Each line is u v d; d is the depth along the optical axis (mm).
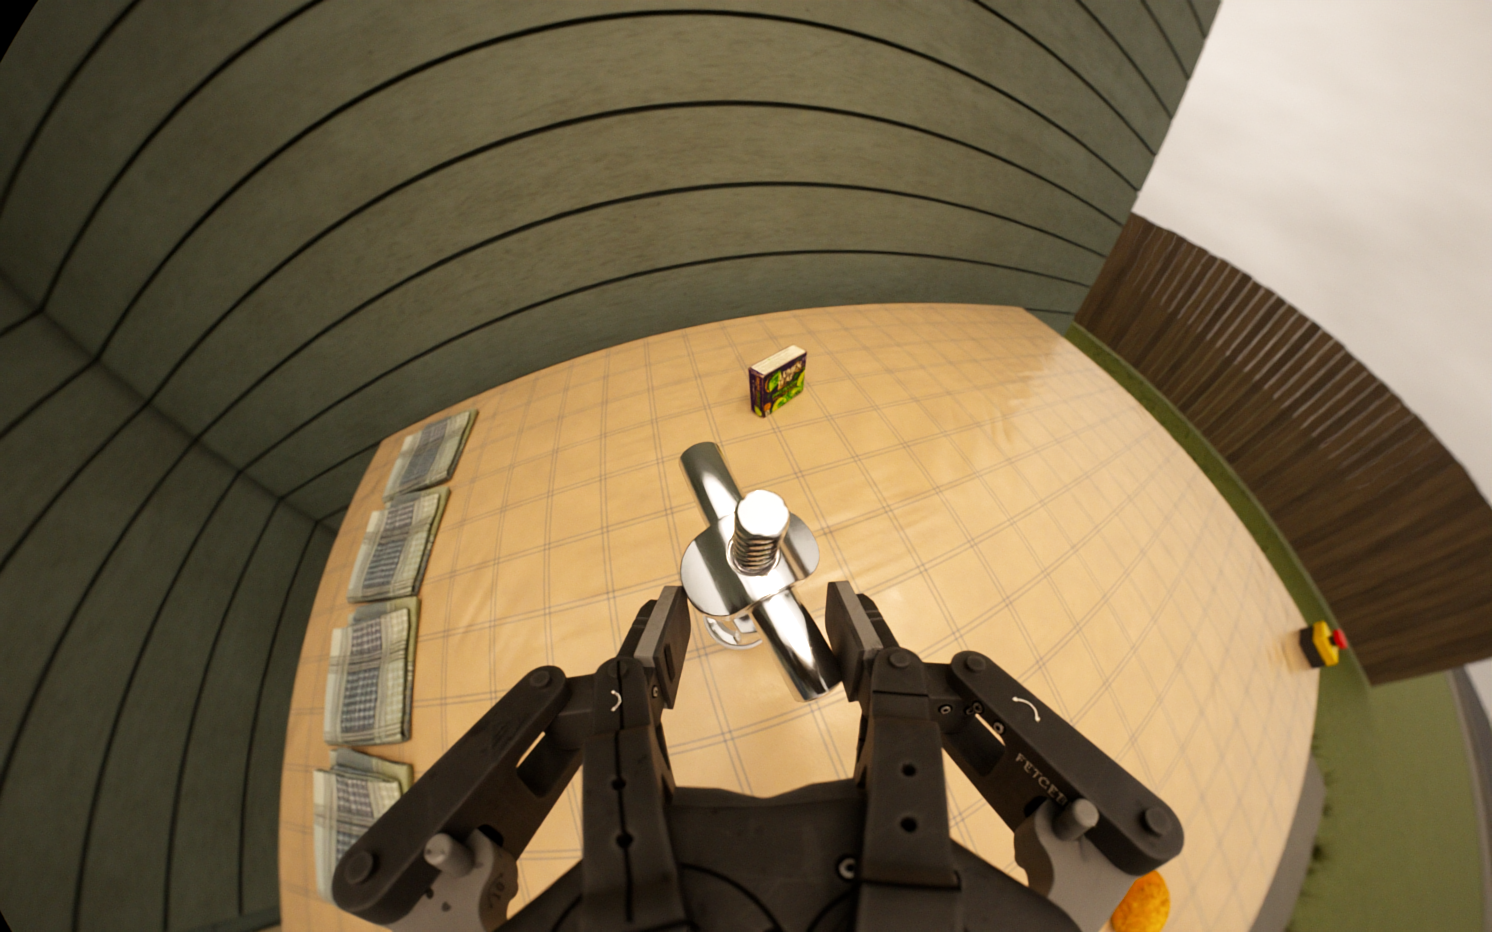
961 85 355
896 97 384
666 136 379
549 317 578
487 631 250
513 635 252
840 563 313
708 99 342
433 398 563
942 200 622
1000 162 522
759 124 404
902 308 677
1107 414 492
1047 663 239
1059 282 941
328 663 177
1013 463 395
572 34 181
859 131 445
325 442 435
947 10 216
